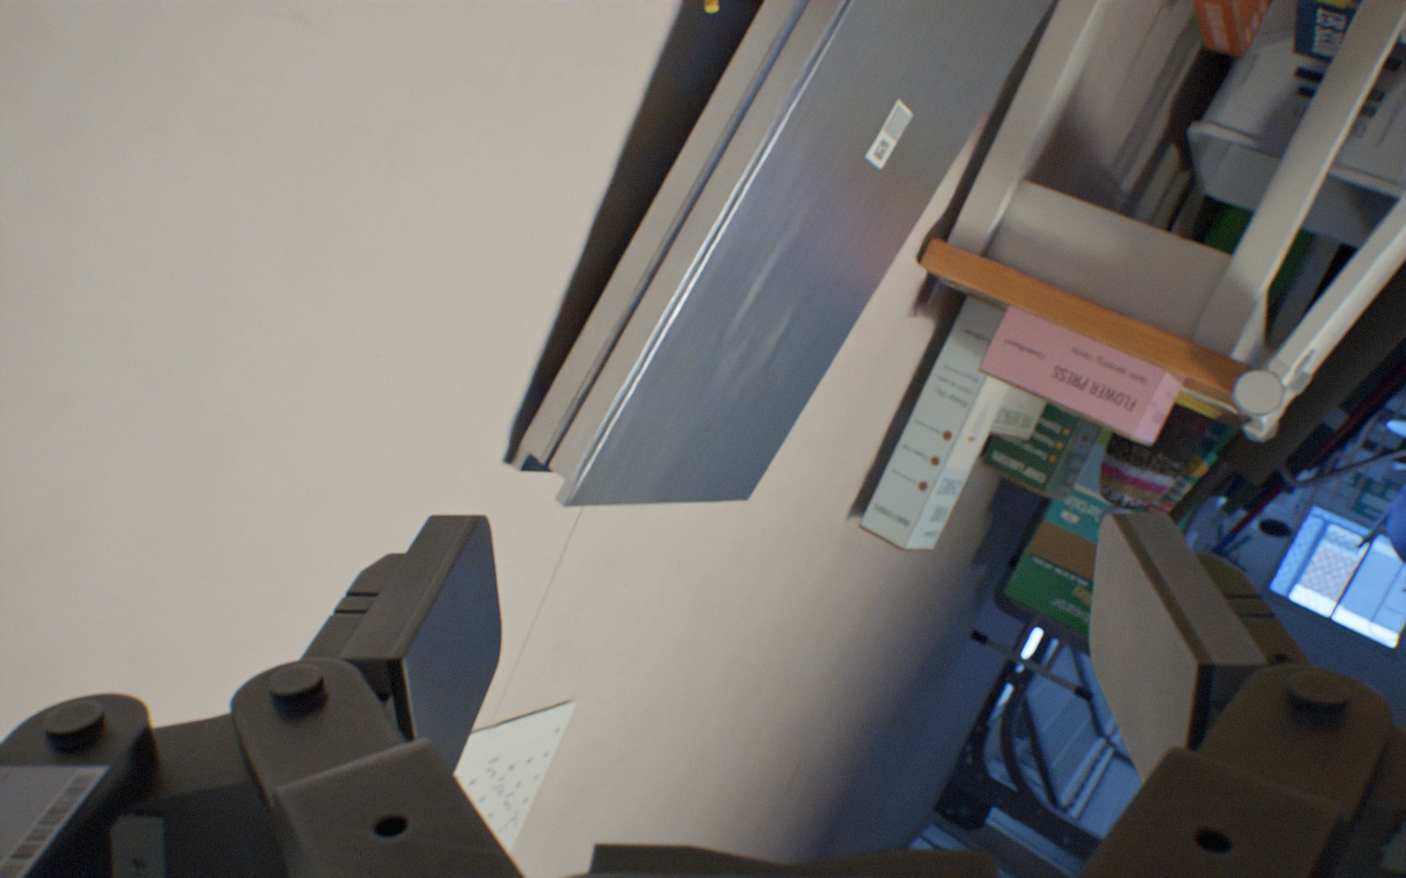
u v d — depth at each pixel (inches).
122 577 25.28
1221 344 54.16
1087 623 102.20
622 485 37.54
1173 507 89.31
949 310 68.40
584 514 41.64
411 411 31.02
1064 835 169.64
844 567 74.20
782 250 37.05
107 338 22.36
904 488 67.41
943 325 68.74
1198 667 4.49
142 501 24.81
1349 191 104.69
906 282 59.80
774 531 59.82
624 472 37.12
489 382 33.38
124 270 22.02
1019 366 57.95
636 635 50.68
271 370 26.23
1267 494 134.75
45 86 19.29
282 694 4.33
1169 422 79.14
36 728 4.28
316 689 4.38
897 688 108.49
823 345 44.61
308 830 3.42
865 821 127.94
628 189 34.93
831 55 32.48
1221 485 148.59
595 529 42.98
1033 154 58.87
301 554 29.86
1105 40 70.62
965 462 69.07
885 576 84.65
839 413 60.13
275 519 28.48
